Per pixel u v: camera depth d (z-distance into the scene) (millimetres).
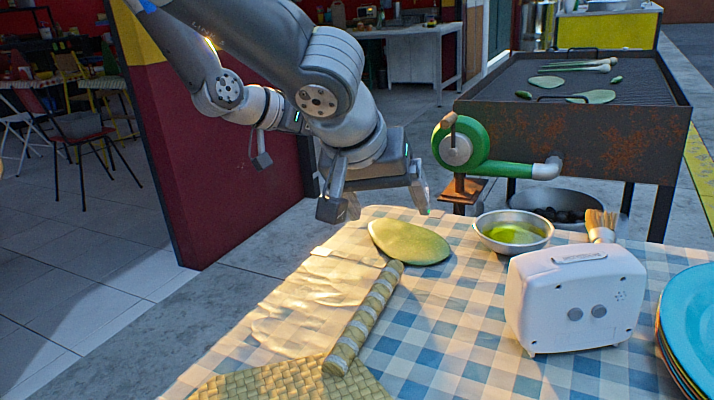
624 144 936
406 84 5982
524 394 381
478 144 959
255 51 350
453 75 5278
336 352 415
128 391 1447
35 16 6159
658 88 1131
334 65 363
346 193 548
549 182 2665
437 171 2989
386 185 490
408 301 513
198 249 2060
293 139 2607
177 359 1566
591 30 3003
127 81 1785
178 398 411
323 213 421
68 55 3458
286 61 355
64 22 7416
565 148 997
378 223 678
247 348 465
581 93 1113
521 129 1026
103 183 3380
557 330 399
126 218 2736
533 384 390
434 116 4314
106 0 1657
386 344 452
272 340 473
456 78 4991
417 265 572
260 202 2414
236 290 1925
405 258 583
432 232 638
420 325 474
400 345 449
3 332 1790
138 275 2108
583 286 381
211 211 2103
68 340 1710
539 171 926
